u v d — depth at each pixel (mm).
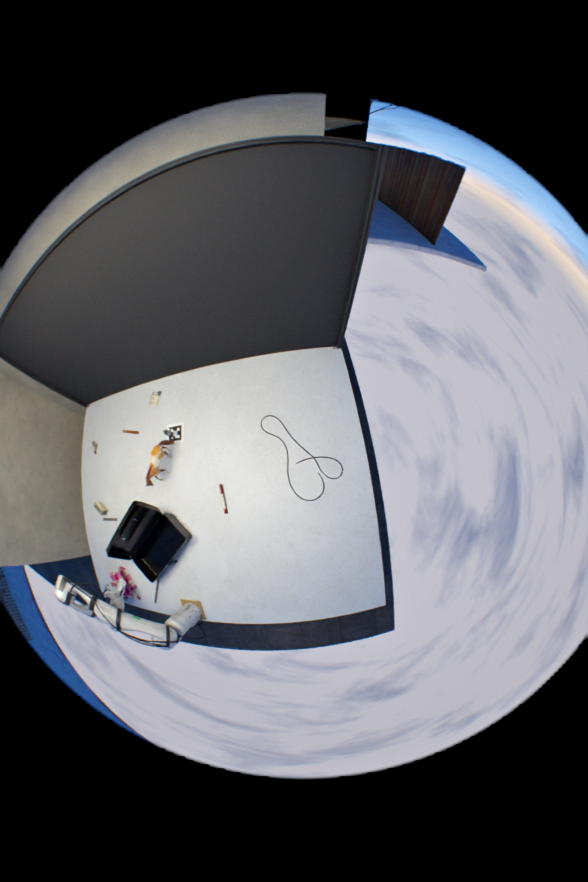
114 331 580
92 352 618
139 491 872
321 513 868
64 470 1045
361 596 777
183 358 907
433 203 1498
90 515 822
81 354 589
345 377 1004
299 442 934
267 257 506
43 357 443
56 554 690
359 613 1374
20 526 415
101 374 783
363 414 1755
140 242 305
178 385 997
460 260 2123
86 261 247
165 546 810
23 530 434
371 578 798
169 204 233
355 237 454
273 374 1006
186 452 920
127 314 537
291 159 190
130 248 306
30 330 274
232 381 998
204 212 300
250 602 767
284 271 572
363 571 807
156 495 871
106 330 554
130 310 527
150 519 772
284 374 1006
